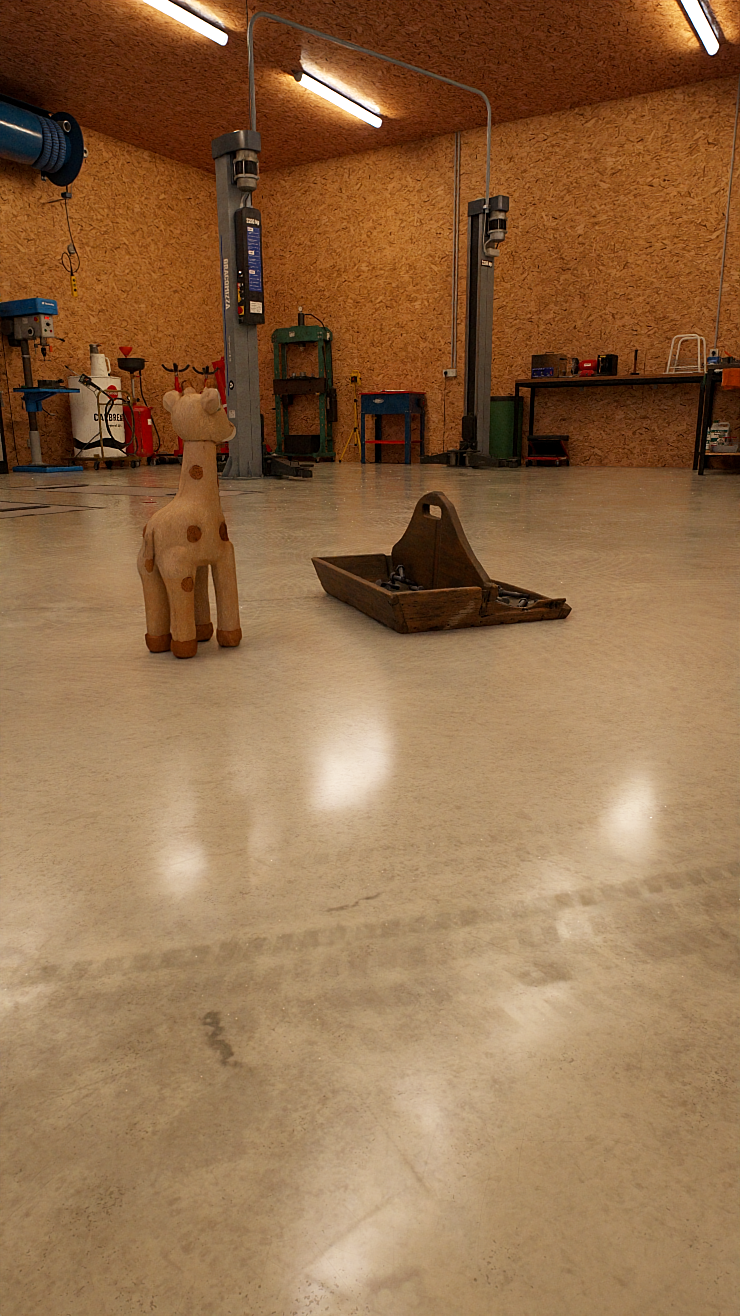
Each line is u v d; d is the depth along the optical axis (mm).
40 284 9276
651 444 9352
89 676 1452
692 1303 405
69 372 9740
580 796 966
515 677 1432
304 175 10876
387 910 738
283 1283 416
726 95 8265
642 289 9051
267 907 744
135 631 1778
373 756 1088
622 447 9523
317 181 10797
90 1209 456
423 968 658
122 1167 482
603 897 757
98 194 9764
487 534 3399
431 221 10119
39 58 7744
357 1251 432
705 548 2965
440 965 662
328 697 1330
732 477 7289
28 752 1108
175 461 11217
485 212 8630
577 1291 411
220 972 655
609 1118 514
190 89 8464
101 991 633
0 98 8478
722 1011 608
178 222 10848
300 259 11179
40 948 687
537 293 9646
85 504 4929
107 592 2213
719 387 8866
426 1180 472
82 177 9553
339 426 11428
